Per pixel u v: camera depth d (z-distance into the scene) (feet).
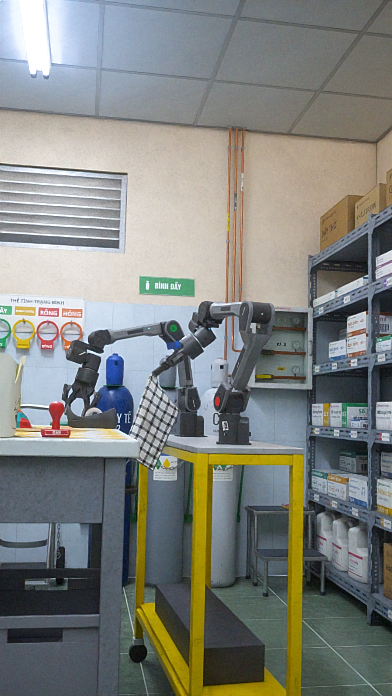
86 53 11.247
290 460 5.991
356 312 13.904
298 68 11.567
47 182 13.690
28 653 4.329
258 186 14.113
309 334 13.521
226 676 6.144
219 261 13.845
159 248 13.671
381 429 10.396
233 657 6.173
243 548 13.427
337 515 12.988
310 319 13.551
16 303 13.108
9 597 5.572
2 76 12.092
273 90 12.380
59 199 13.628
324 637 9.759
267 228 14.067
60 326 13.204
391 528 9.799
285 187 14.205
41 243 13.592
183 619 6.951
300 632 5.880
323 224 13.699
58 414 4.456
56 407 4.445
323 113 13.269
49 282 13.267
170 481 12.425
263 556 11.982
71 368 13.194
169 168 13.843
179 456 6.504
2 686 4.288
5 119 13.398
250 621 10.440
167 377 12.782
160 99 12.849
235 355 13.732
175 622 7.172
